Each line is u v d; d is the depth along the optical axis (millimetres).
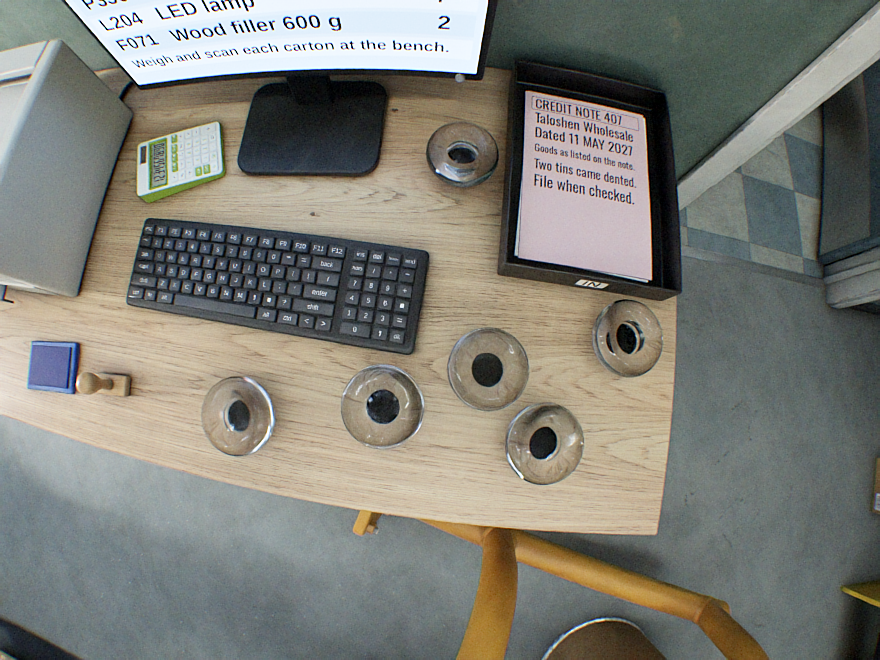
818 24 340
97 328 546
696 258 1279
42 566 1176
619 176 545
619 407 510
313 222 557
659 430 503
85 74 466
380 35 396
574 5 444
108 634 1137
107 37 371
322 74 464
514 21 493
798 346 1222
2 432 1256
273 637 1137
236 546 1185
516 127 565
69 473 1228
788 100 465
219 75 461
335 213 558
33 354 529
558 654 1054
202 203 568
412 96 584
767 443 1177
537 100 566
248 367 531
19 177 403
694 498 1163
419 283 522
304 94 547
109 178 573
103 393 514
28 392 534
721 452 1181
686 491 1168
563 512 493
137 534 1194
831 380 1197
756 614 1084
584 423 508
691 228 1297
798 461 1161
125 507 1208
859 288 1083
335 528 1189
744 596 1099
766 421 1189
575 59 539
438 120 576
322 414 520
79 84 461
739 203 1308
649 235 531
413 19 371
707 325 1245
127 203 574
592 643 1004
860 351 1207
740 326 1241
